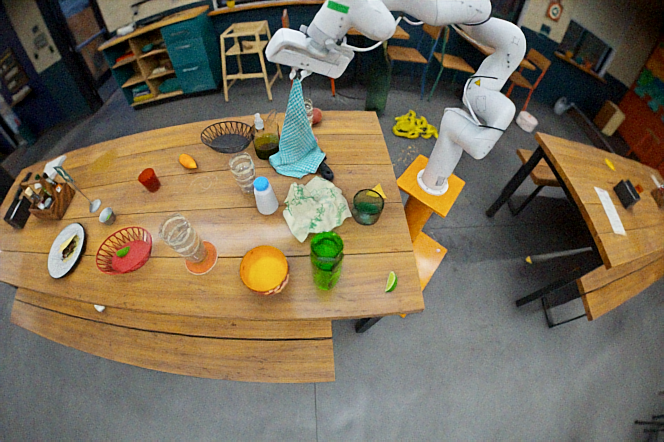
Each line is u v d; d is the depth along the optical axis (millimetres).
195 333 785
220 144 854
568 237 1510
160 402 961
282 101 2303
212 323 809
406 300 570
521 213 1626
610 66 1800
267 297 573
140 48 1833
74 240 626
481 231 1538
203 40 1861
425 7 390
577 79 2223
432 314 1259
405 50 2124
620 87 2011
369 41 2319
